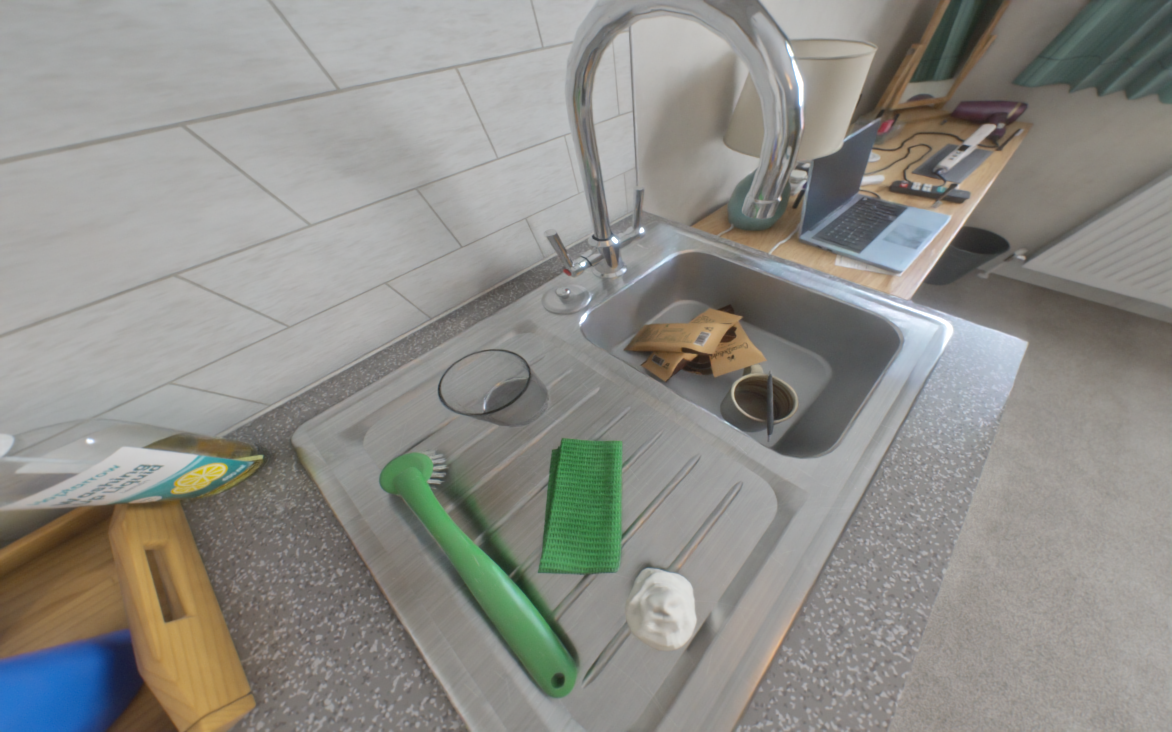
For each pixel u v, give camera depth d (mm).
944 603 831
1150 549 884
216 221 253
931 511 280
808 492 292
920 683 745
